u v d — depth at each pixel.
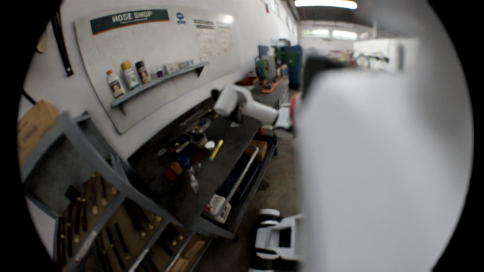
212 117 0.926
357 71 0.150
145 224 0.402
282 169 1.465
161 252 0.465
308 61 0.192
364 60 3.172
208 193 0.416
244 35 1.530
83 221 0.126
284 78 2.072
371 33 4.433
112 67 0.381
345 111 0.065
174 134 0.828
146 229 0.381
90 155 0.167
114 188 0.256
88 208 0.185
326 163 0.065
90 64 0.250
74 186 0.226
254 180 1.161
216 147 0.595
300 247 0.289
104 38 0.256
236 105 0.502
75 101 0.233
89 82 0.286
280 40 3.221
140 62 0.476
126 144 0.583
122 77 0.461
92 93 0.322
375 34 1.906
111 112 0.453
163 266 0.389
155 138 0.771
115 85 0.392
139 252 0.278
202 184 0.452
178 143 0.693
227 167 0.506
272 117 0.453
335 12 3.927
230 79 1.500
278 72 2.005
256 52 1.998
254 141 1.452
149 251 0.453
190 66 0.776
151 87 0.665
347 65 0.154
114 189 0.252
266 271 0.534
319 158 0.073
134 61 0.494
